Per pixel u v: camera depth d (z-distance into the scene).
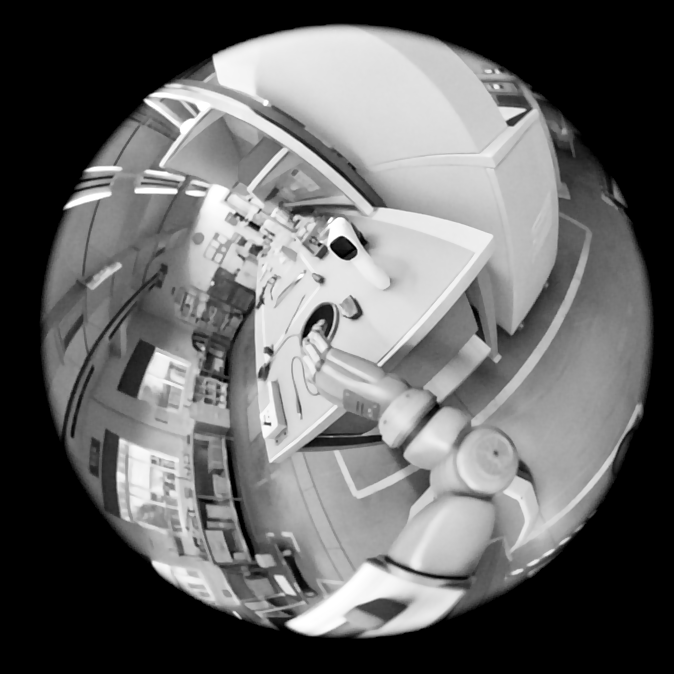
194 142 0.243
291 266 0.865
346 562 0.647
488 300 0.390
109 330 1.221
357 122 0.253
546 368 0.539
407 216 0.415
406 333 0.304
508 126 0.110
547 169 0.174
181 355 3.713
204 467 2.261
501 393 0.676
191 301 3.771
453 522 0.062
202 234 3.262
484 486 0.076
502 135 0.125
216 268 3.943
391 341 0.318
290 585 0.495
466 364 0.698
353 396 0.179
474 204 0.290
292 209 1.909
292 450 0.415
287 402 0.465
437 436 0.118
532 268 0.411
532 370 0.594
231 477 2.316
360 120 0.242
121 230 1.077
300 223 1.180
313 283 0.611
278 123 0.357
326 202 0.732
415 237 0.366
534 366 0.592
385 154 0.335
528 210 0.248
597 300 0.332
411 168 0.331
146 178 0.649
